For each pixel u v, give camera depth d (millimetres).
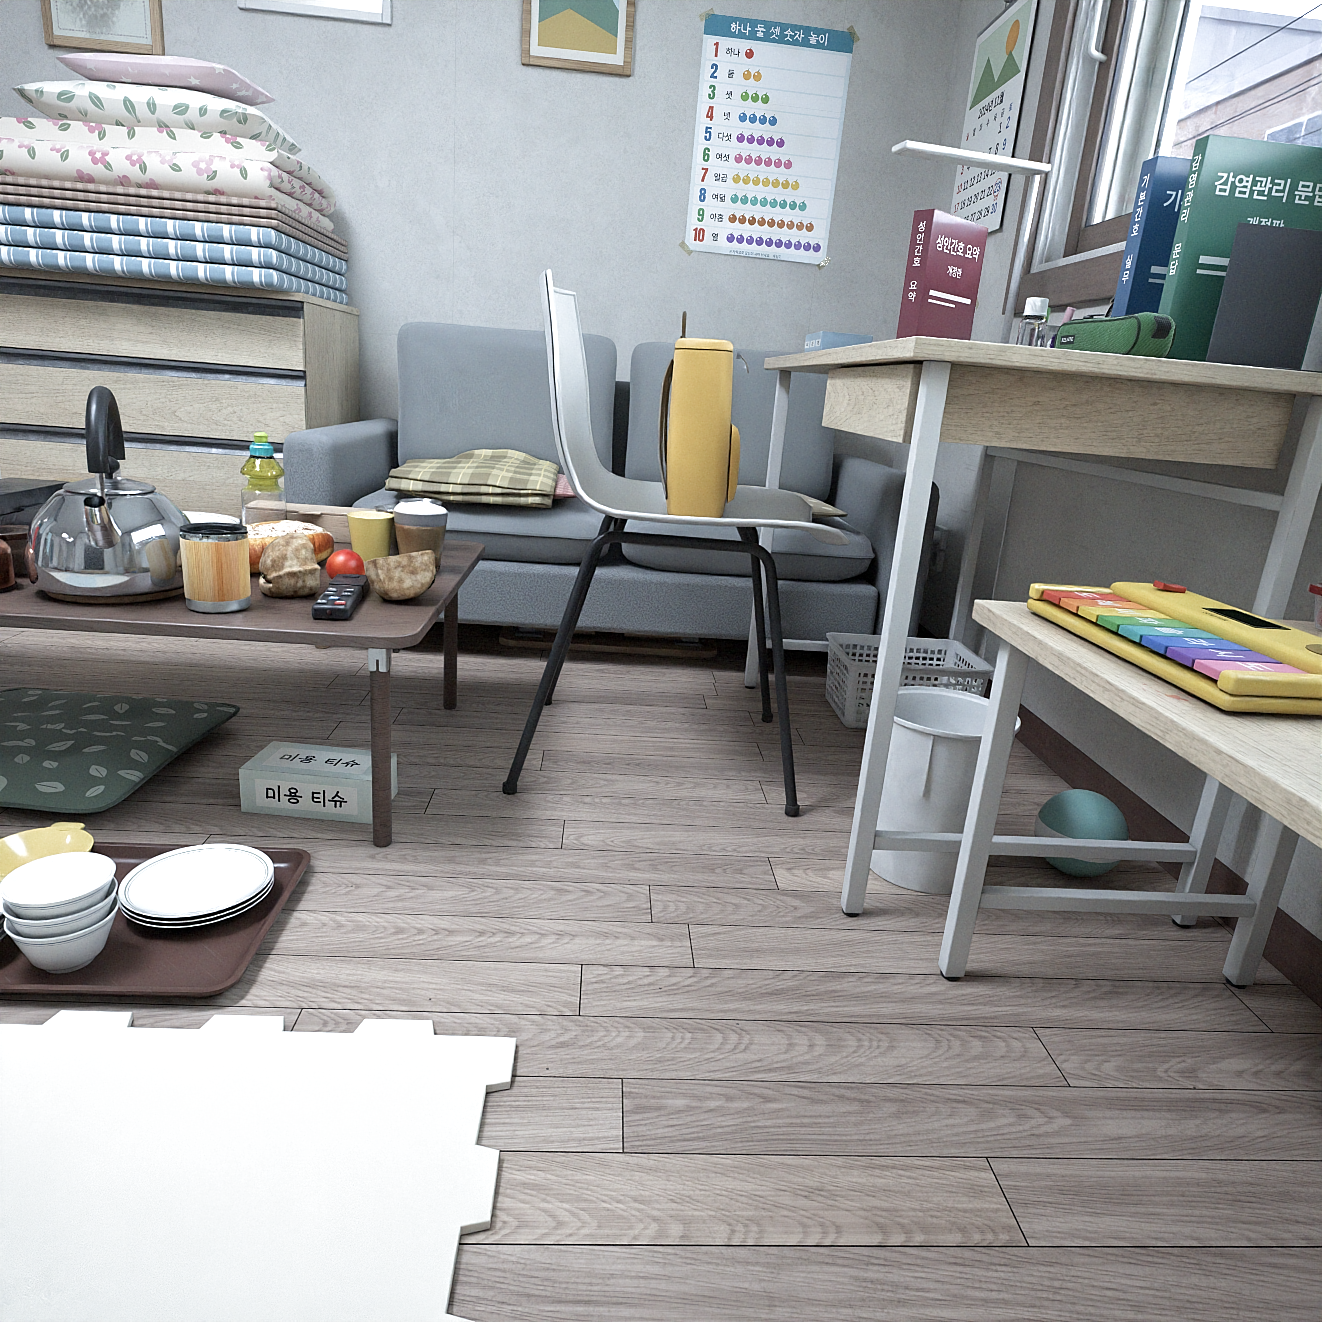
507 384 2381
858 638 2047
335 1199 722
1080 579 1692
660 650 2281
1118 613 835
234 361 2164
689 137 2541
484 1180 751
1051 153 1905
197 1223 693
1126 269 1191
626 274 2636
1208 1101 920
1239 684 644
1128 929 1222
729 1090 883
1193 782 1341
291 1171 744
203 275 2011
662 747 1707
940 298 1628
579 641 2285
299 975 996
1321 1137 884
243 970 963
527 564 2063
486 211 2565
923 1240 740
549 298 1292
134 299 2119
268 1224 697
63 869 996
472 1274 682
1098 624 841
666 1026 964
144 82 2074
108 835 1245
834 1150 822
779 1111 862
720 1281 692
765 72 2502
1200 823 1200
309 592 1265
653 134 2533
